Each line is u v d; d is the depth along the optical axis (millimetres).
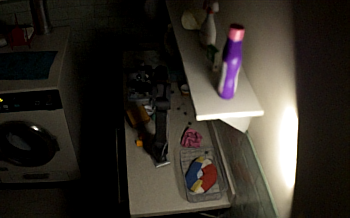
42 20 2151
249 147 1279
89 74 2693
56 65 1960
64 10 2256
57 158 2244
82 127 2690
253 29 1160
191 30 1497
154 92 1452
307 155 838
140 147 1780
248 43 1224
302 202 868
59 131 2064
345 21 626
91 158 2534
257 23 1117
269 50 1040
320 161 772
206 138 1856
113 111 3025
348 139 652
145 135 1805
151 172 1665
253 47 1177
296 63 869
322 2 704
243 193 1377
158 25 2483
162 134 1585
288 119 943
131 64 2258
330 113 720
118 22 2408
